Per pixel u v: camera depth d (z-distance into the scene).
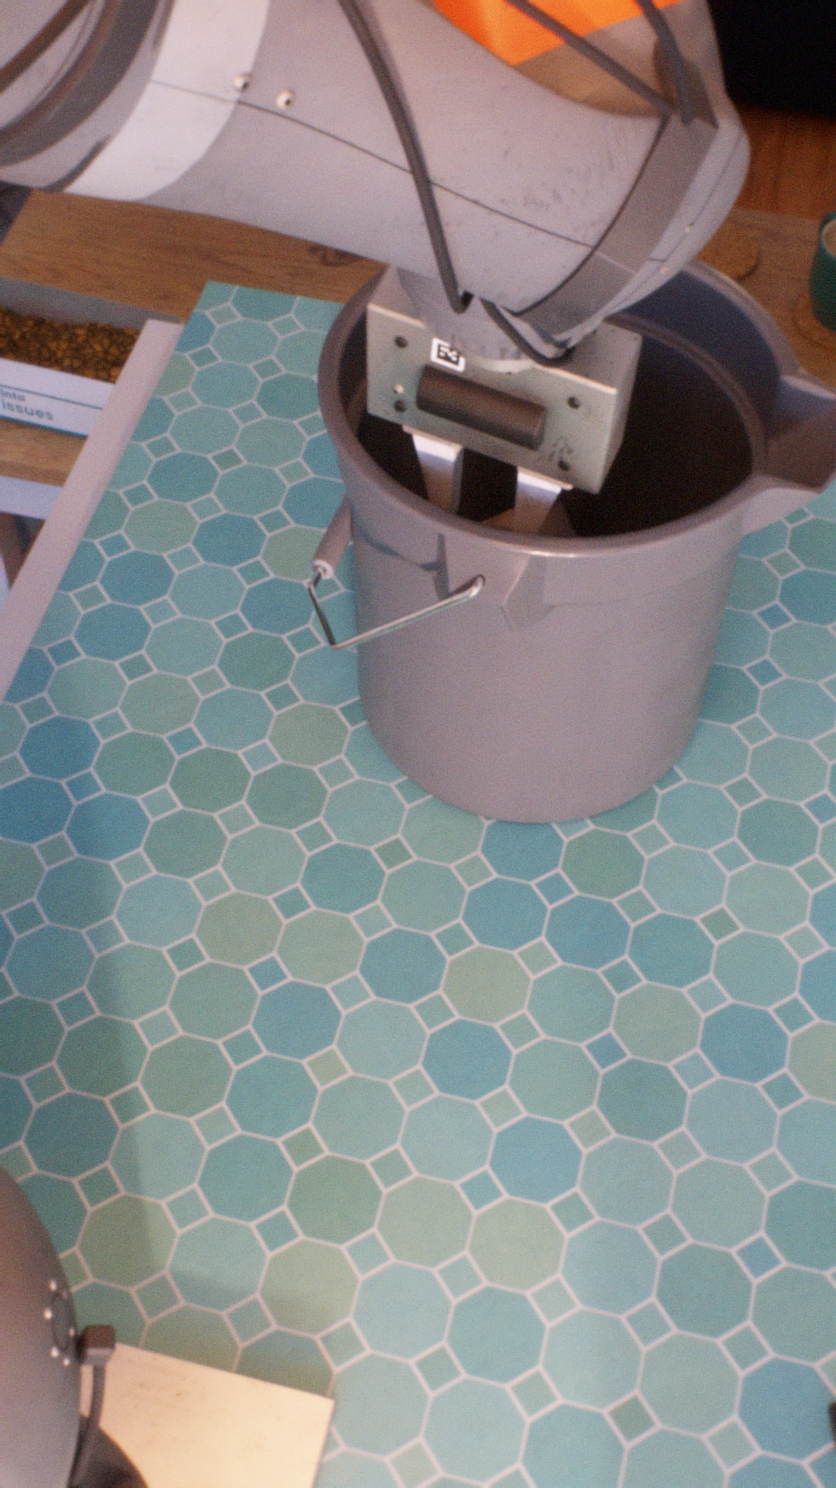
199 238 1.949
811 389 0.974
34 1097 1.012
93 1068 1.023
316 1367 0.925
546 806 1.097
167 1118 1.005
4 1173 0.571
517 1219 0.972
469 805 1.110
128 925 1.078
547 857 1.107
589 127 0.615
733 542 0.963
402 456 1.115
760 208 2.711
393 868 1.102
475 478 1.172
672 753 1.116
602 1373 0.924
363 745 1.157
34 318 1.825
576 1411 0.912
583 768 1.071
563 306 0.670
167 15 0.521
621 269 0.653
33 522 2.321
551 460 0.884
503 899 1.090
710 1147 0.996
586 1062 1.026
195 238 1.949
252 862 1.104
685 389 1.074
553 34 0.590
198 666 1.194
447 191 0.607
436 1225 0.969
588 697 1.017
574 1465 0.897
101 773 1.143
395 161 0.593
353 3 0.545
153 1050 1.030
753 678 1.190
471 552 0.911
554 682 1.004
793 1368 0.926
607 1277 0.953
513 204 0.618
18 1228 0.553
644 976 1.059
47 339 1.801
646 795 1.135
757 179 2.752
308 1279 0.952
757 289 1.904
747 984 1.056
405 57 0.575
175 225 1.962
